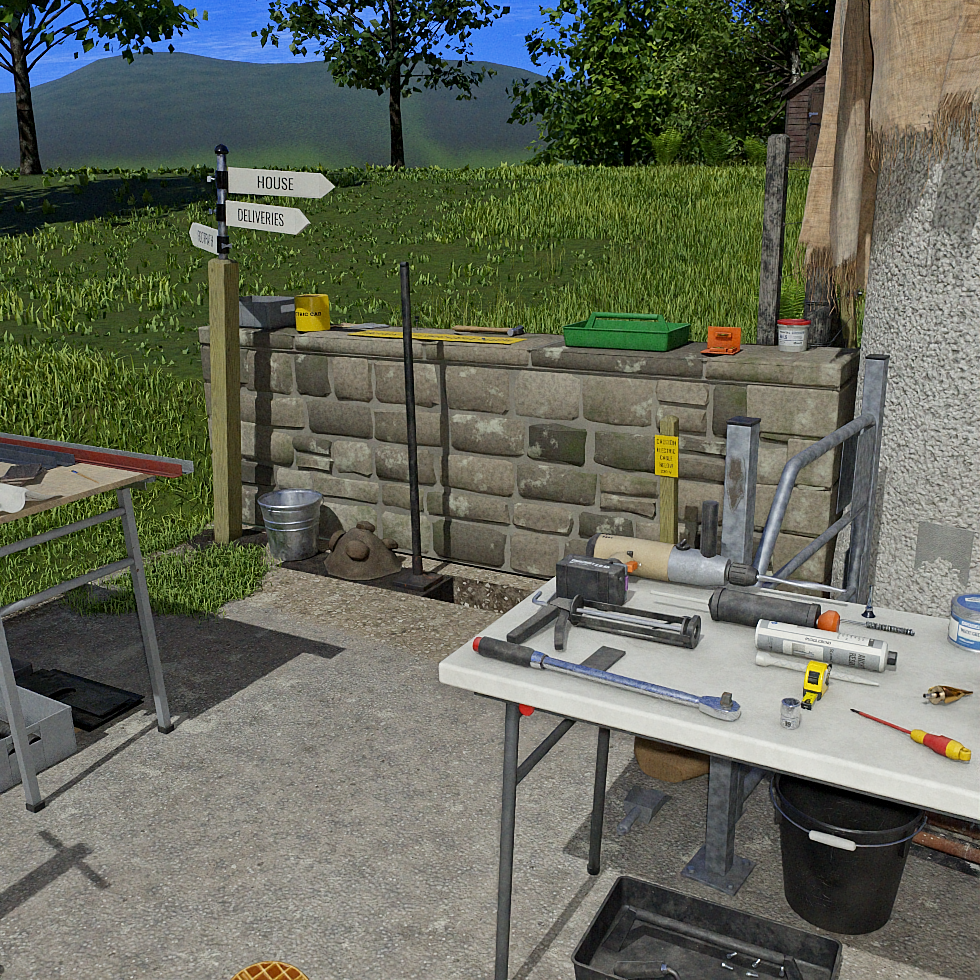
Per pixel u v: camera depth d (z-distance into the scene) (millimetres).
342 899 2176
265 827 2435
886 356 2662
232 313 4171
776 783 2087
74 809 2522
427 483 4170
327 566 4176
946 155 2722
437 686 3131
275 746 2801
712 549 1902
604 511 3792
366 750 2771
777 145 3972
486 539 4084
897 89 2650
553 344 3794
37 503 2383
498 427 3912
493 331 4111
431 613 3690
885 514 3084
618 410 3640
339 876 2251
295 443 4469
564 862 2283
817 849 1987
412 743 2802
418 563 3955
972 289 2729
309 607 3768
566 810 2479
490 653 1643
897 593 3062
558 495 3858
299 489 4425
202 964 1995
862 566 2797
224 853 2339
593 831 2205
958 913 2091
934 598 2974
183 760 2738
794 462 2189
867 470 2668
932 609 2981
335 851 2339
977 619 1620
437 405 4049
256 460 4639
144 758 2752
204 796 2568
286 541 4231
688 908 2060
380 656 3347
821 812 2223
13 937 2078
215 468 4398
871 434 2639
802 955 1960
